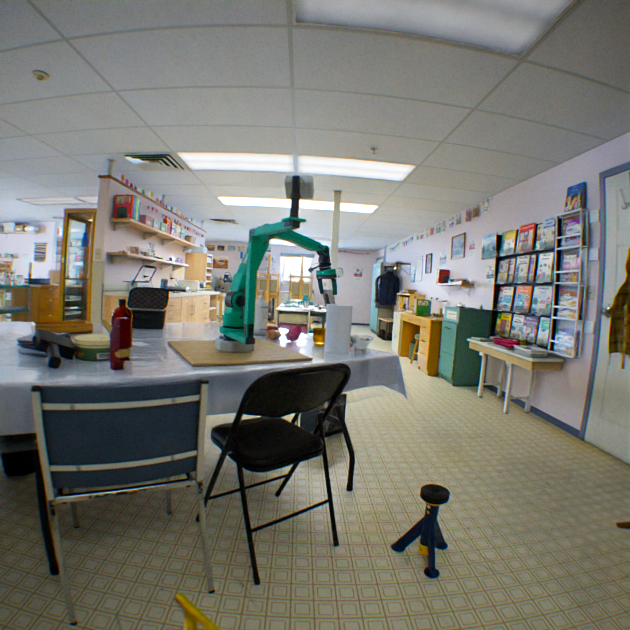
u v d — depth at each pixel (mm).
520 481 1844
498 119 2245
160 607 932
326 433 2489
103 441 878
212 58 1803
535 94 1844
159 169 3839
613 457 2044
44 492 1009
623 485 1667
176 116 2550
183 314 4348
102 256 3475
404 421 2882
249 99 2297
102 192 3440
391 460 2162
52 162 3470
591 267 2455
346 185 4305
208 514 1491
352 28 1516
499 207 3937
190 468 1062
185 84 2082
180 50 1712
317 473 1966
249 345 1555
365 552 1300
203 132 2869
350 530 1448
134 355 1363
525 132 2361
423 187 4106
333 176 3978
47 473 821
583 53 1377
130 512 1417
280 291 10899
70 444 838
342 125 2651
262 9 1404
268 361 1413
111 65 1800
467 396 3666
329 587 1102
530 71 1634
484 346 3561
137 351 1445
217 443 1334
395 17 1408
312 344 1976
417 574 1165
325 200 5136
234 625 905
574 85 1658
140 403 907
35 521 1209
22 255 7518
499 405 3345
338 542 1342
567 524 1390
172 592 1006
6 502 1276
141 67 1852
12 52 1518
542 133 2322
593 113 1891
